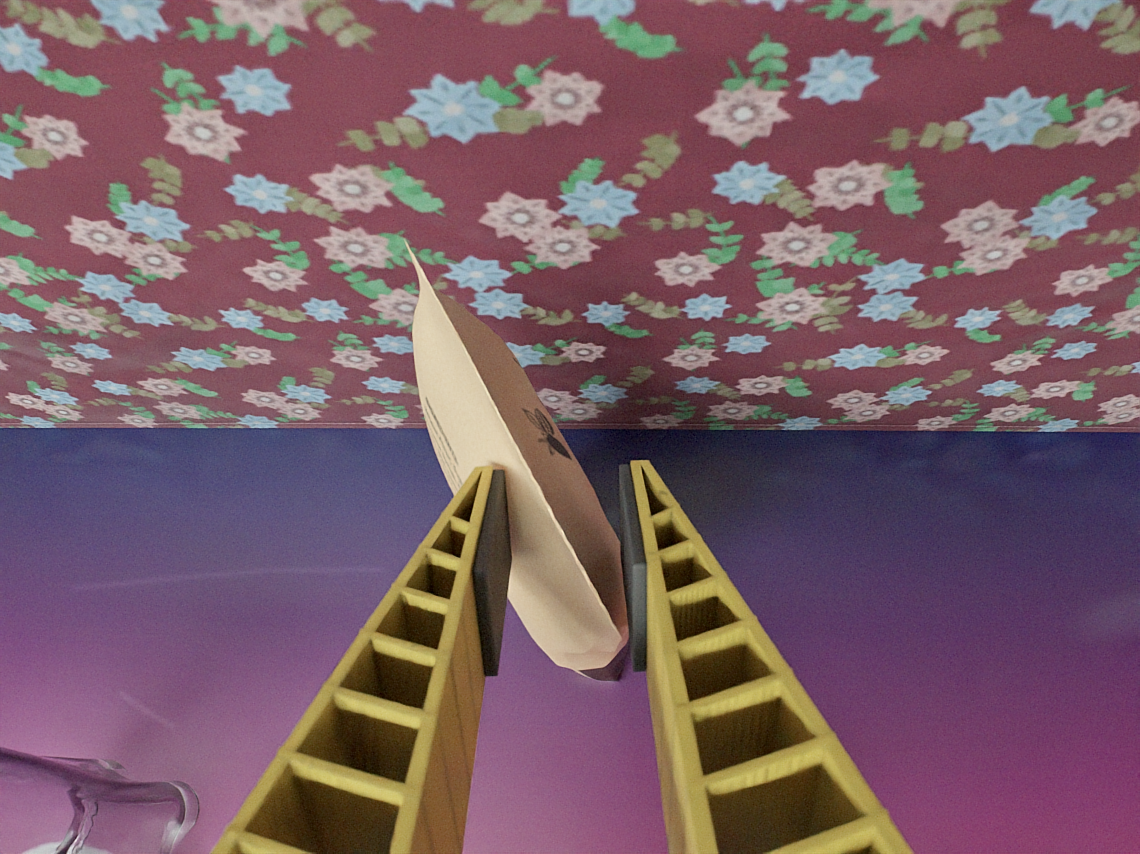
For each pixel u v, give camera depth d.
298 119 0.146
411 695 0.088
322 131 0.149
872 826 0.060
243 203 0.171
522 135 0.151
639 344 0.238
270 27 0.123
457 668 0.088
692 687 0.087
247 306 0.217
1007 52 0.123
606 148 0.154
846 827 0.060
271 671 0.280
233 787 0.266
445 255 0.193
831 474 0.298
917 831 0.251
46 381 0.270
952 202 0.165
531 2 0.120
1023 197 0.161
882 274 0.195
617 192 0.168
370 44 0.128
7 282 0.201
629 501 0.119
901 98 0.136
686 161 0.157
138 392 0.280
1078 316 0.210
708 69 0.133
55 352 0.246
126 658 0.283
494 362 0.144
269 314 0.222
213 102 0.140
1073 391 0.261
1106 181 0.153
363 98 0.141
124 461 0.312
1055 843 0.246
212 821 0.261
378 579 0.291
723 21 0.122
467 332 0.144
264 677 0.279
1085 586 0.277
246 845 0.060
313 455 0.310
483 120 0.147
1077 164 0.149
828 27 0.122
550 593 0.133
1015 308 0.208
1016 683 0.267
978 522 0.288
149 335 0.235
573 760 0.266
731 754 0.079
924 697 0.267
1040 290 0.198
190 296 0.212
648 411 0.290
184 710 0.276
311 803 0.071
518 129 0.149
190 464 0.310
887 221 0.173
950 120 0.141
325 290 0.209
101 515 0.304
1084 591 0.277
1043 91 0.131
